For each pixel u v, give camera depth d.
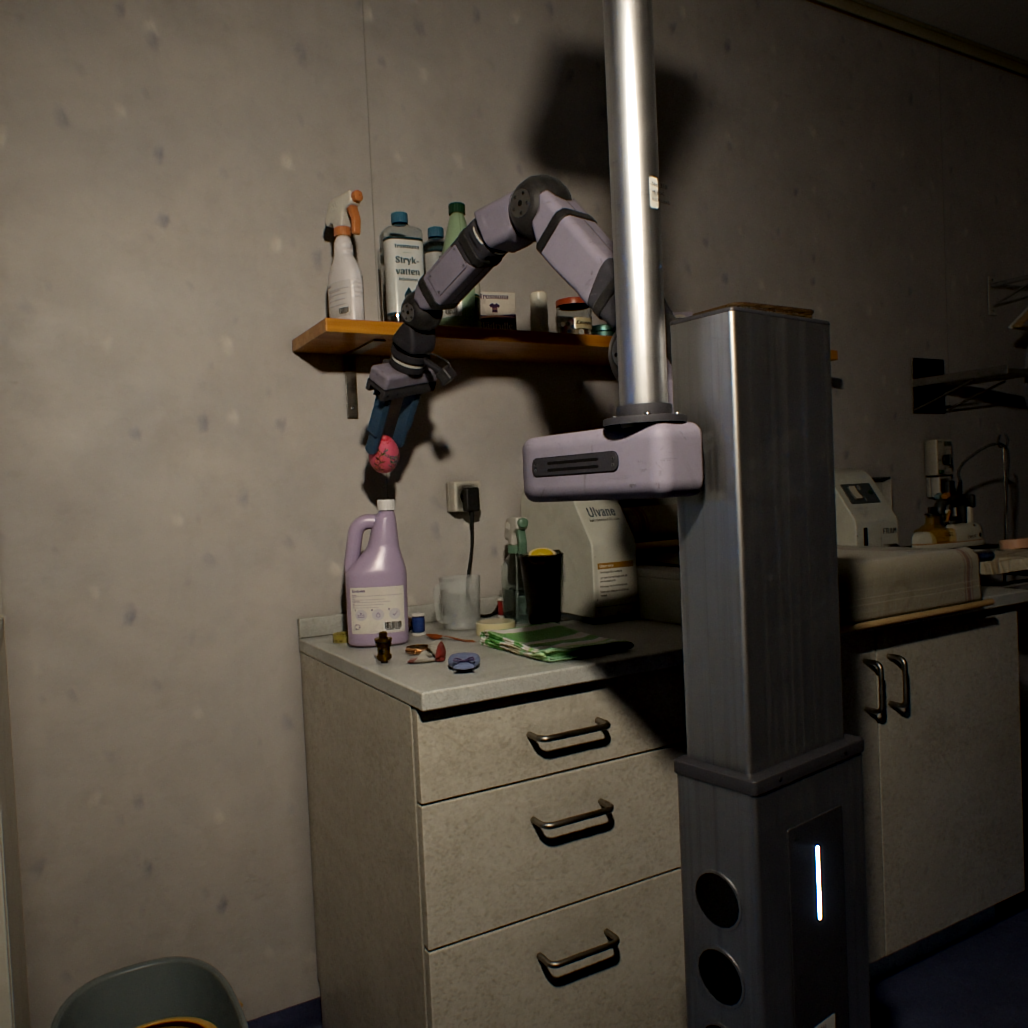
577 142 2.038
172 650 1.590
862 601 1.565
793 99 2.401
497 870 1.261
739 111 2.299
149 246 1.569
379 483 1.792
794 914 0.911
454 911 1.226
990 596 1.832
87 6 1.517
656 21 2.156
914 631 1.743
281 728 1.691
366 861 1.417
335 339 1.586
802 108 2.419
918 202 2.678
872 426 2.573
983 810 1.863
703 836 0.929
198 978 1.494
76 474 1.510
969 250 2.811
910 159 2.658
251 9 1.659
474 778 1.241
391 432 1.805
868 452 2.564
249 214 1.658
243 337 1.653
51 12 1.490
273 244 1.681
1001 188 2.899
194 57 1.607
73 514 1.508
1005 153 2.910
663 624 1.660
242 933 1.655
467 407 1.894
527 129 1.969
